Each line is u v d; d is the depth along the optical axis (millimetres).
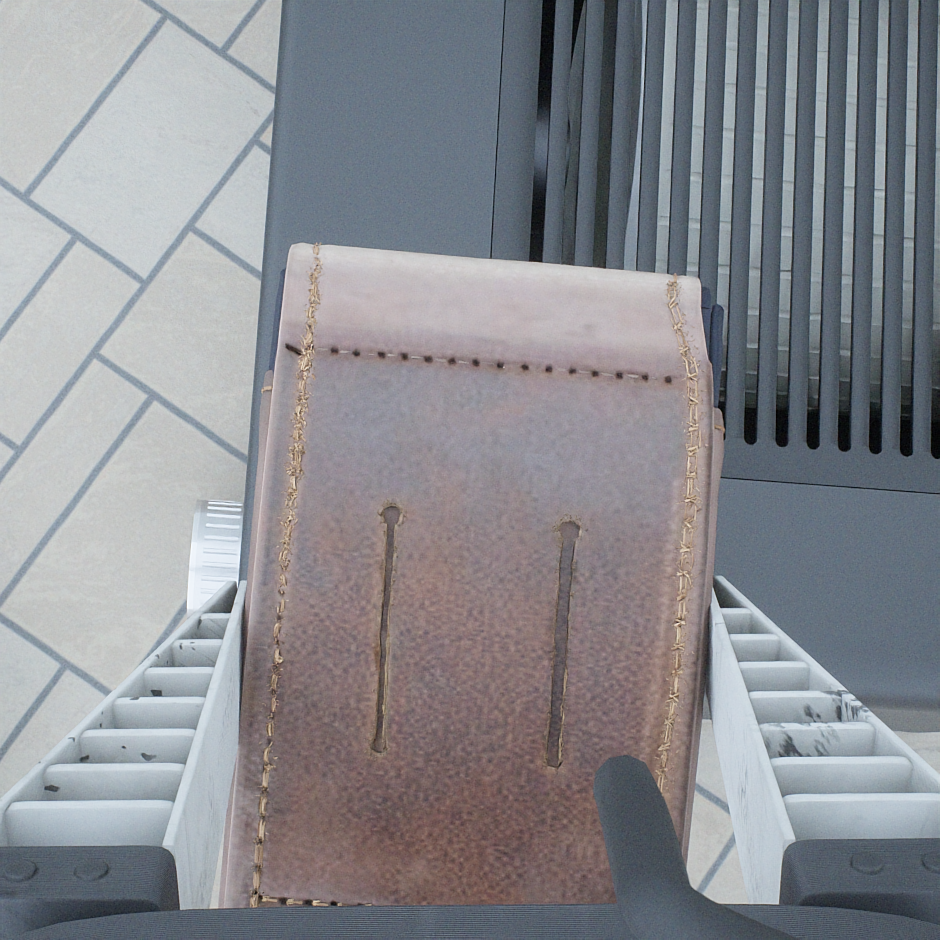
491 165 437
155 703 300
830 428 436
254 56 630
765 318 438
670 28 476
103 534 600
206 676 311
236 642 328
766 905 236
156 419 607
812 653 428
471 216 434
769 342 438
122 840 271
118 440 605
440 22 441
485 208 435
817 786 280
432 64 439
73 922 237
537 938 230
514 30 442
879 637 430
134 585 598
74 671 592
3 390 603
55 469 601
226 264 618
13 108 618
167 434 607
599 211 589
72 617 595
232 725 321
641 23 475
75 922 237
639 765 125
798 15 484
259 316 427
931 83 452
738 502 431
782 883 258
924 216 447
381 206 432
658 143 442
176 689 312
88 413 605
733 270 439
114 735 290
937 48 454
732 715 306
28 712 588
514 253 434
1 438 601
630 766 122
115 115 621
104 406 606
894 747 284
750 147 445
